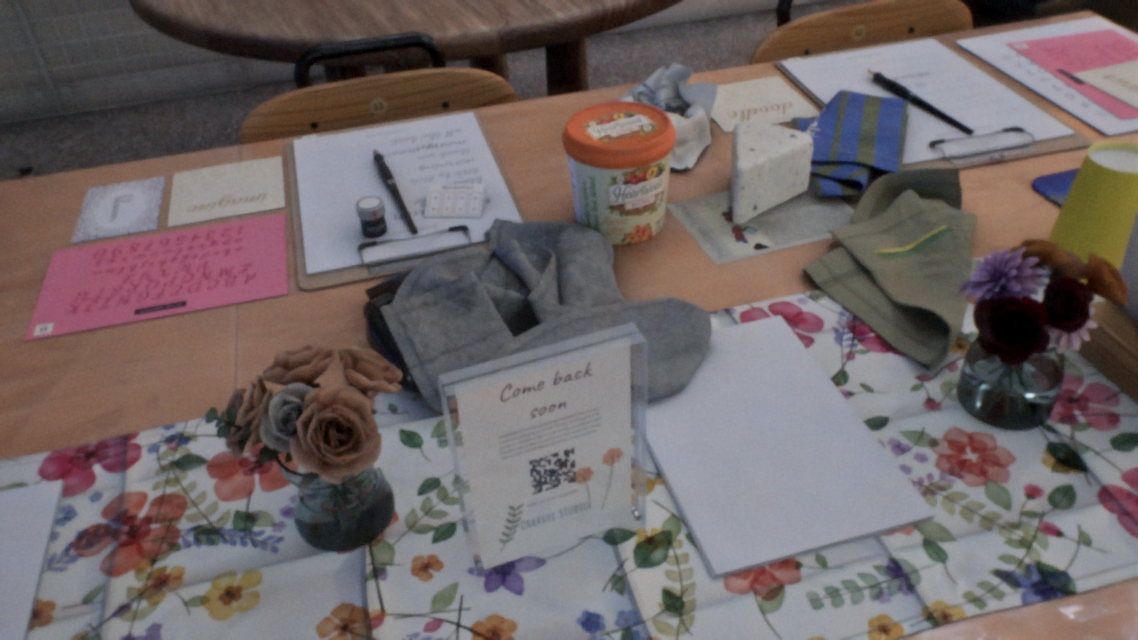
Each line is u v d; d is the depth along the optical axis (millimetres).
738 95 1247
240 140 1279
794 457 732
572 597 648
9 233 1070
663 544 679
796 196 1044
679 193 1063
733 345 841
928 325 853
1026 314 671
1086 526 672
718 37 3367
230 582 673
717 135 1167
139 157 2869
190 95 3197
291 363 641
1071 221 877
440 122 1222
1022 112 1159
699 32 3413
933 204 977
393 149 1170
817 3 3573
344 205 1069
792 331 852
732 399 787
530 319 856
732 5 3505
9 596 667
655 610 637
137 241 1040
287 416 621
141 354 885
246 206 1086
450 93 1328
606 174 931
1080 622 615
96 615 658
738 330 857
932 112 1166
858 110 1141
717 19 3501
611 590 651
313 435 607
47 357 889
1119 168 848
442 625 636
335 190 1097
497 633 629
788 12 1427
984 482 709
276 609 653
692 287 923
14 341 911
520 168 1128
